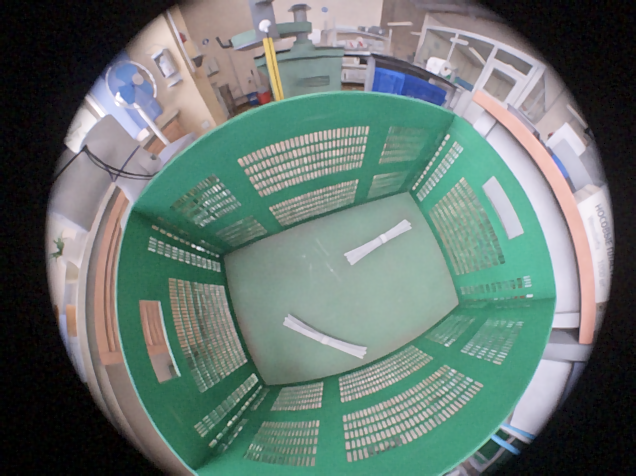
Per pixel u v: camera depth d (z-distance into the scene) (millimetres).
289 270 318
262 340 263
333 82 812
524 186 87
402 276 310
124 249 51
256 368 233
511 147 82
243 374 182
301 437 63
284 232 348
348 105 115
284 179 201
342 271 317
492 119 86
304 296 300
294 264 323
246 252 332
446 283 297
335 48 497
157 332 245
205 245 252
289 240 341
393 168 260
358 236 342
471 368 76
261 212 250
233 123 89
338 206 344
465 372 78
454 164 192
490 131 110
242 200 200
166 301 107
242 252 332
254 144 125
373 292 301
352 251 321
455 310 255
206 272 237
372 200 369
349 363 247
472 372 69
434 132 170
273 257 328
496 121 81
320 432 73
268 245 338
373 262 322
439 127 157
